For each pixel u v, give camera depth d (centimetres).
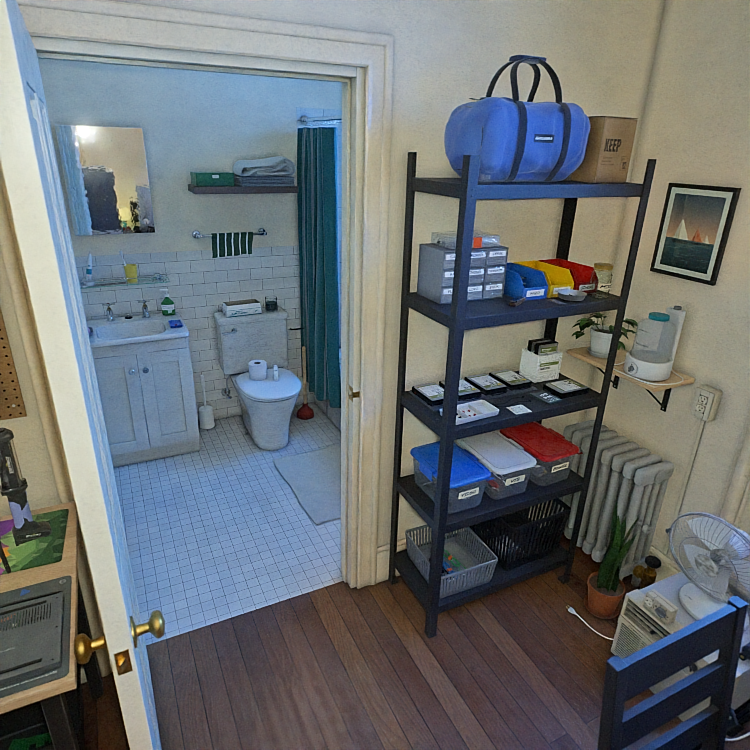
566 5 191.9
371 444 222.0
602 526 246.4
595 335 237.3
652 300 233.2
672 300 224.9
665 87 214.2
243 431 379.5
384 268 194.9
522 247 221.5
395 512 235.7
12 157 67.5
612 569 232.8
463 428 191.0
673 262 220.5
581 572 261.7
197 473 330.2
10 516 166.7
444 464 192.6
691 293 217.1
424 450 225.1
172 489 314.4
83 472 85.2
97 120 300.9
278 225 365.1
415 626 229.6
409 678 207.1
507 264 214.6
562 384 222.4
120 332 331.4
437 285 188.2
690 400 224.2
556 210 222.4
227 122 329.6
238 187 323.3
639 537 241.3
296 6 155.2
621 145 185.5
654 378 215.5
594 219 233.2
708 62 198.4
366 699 198.8
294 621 230.3
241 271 365.2
